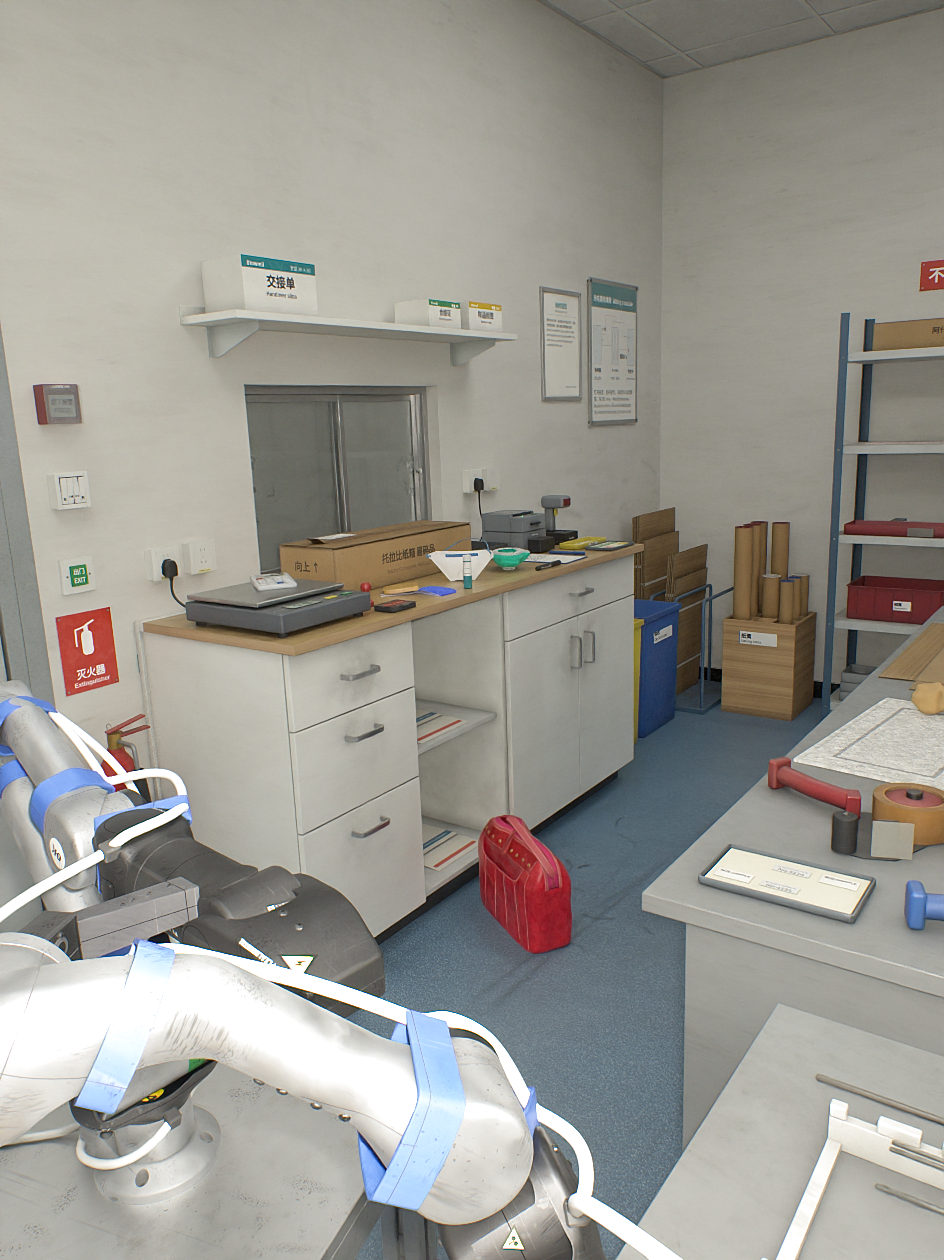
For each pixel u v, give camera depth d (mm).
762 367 4569
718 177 4506
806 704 4576
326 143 2840
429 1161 439
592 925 2711
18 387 2154
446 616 3009
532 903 2533
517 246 3709
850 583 4222
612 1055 2159
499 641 2908
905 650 2253
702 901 1147
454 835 3082
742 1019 1140
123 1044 394
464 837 3053
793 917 1104
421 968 2530
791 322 4449
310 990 476
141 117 2336
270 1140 837
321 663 2247
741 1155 820
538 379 3931
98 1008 394
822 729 1740
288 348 2801
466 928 2720
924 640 2340
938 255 4046
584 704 3357
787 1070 923
